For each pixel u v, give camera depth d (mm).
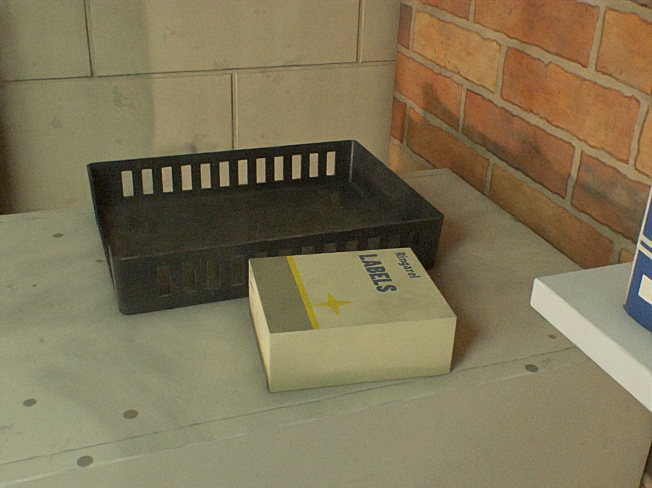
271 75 1209
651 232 454
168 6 1111
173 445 595
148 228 916
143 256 727
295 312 658
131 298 744
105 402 637
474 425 700
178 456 597
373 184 994
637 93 774
